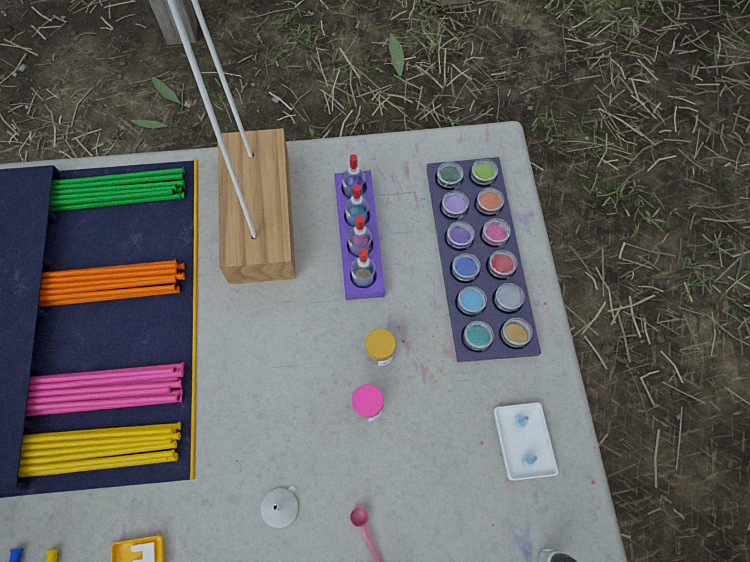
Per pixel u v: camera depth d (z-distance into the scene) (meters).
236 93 1.748
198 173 0.786
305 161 0.788
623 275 1.498
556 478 0.632
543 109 1.692
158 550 0.617
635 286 1.488
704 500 1.304
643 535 1.282
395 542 0.614
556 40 1.781
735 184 1.584
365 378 0.678
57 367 0.691
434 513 0.623
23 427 0.644
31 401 0.664
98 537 0.625
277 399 0.672
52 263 0.741
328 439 0.654
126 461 0.639
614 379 1.405
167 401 0.662
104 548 0.621
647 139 1.644
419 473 0.638
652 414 1.373
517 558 0.606
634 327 1.450
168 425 0.656
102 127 1.717
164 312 0.712
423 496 0.630
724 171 1.600
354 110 1.713
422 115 1.699
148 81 1.773
